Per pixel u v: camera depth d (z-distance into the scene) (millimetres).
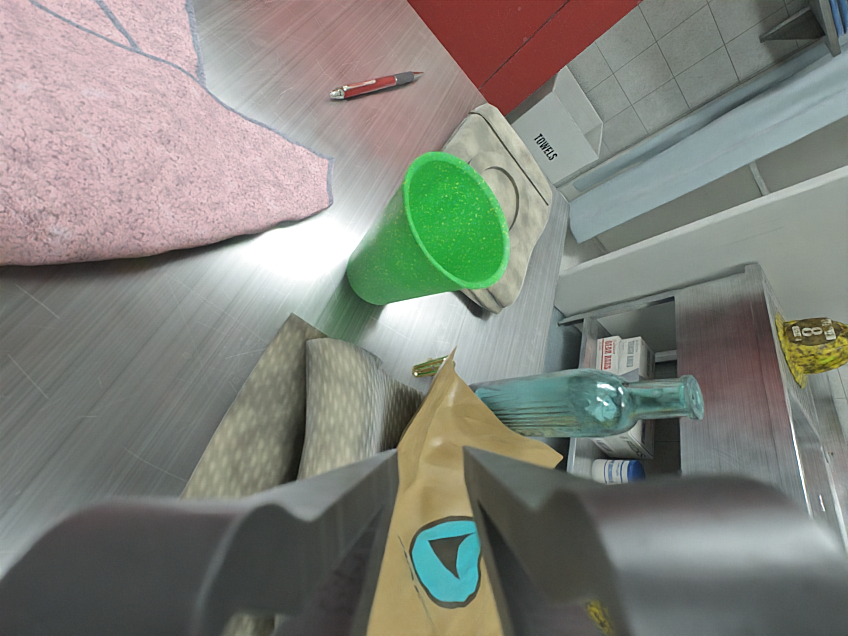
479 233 246
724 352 1355
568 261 2312
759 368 1246
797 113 1498
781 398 1153
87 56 179
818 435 1411
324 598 66
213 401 201
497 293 346
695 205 2231
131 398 179
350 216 287
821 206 1253
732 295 1450
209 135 214
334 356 205
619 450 1673
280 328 230
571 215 2201
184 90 208
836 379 1546
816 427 1468
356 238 286
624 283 1823
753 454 1132
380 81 332
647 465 1901
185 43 231
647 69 1795
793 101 1486
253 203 223
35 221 147
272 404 215
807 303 1588
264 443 208
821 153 1817
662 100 1881
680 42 1676
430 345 310
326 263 265
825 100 1440
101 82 171
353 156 303
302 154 267
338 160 292
